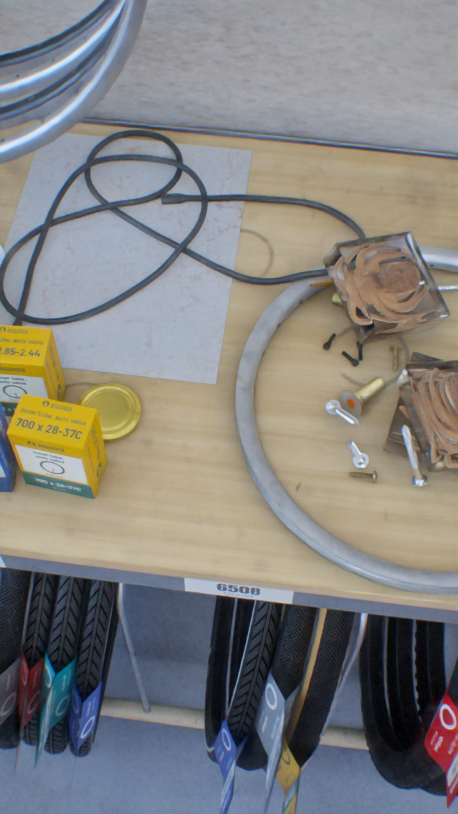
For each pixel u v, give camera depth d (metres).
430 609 0.957
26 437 0.900
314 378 1.059
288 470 1.002
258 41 1.156
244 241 1.156
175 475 0.998
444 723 1.228
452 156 1.266
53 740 1.303
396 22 1.107
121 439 1.018
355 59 1.160
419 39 1.122
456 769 1.194
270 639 1.203
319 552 0.953
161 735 1.837
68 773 1.800
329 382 1.056
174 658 1.913
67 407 0.916
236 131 1.285
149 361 1.068
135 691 1.880
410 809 1.769
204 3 1.119
